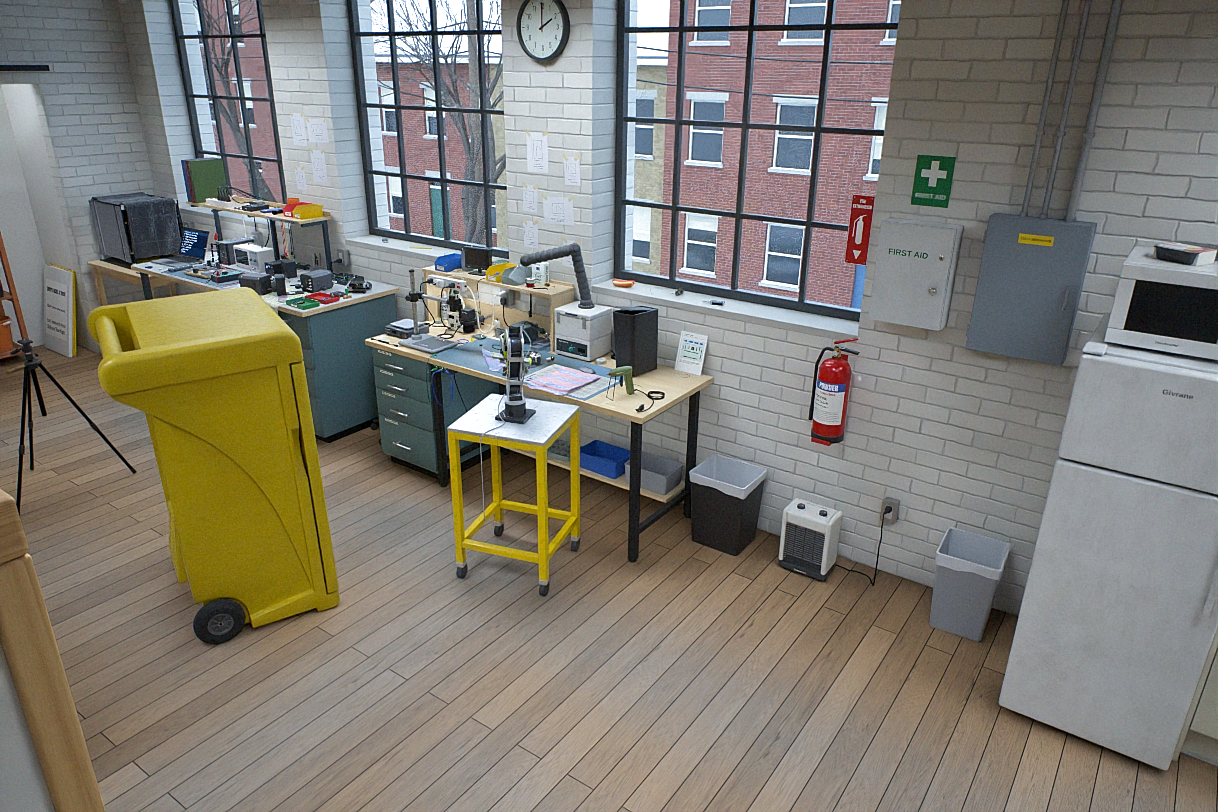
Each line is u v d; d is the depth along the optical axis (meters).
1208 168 2.863
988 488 3.640
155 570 4.003
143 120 6.743
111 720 3.093
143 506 4.574
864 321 3.738
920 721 3.130
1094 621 2.851
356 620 3.661
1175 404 2.517
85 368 6.599
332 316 5.123
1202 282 2.492
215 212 6.375
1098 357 2.605
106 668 3.356
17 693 0.393
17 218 6.773
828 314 4.050
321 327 5.075
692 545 4.260
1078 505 2.767
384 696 3.225
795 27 3.739
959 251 3.408
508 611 3.732
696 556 4.166
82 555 4.117
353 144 5.587
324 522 3.575
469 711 3.155
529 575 3.996
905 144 3.411
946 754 2.981
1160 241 3.005
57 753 0.410
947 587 3.548
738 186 4.131
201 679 3.303
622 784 2.842
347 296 5.211
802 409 4.054
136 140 6.768
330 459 5.137
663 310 4.352
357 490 4.770
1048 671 2.999
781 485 4.255
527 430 3.652
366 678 3.318
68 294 6.713
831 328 3.872
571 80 4.255
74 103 6.346
